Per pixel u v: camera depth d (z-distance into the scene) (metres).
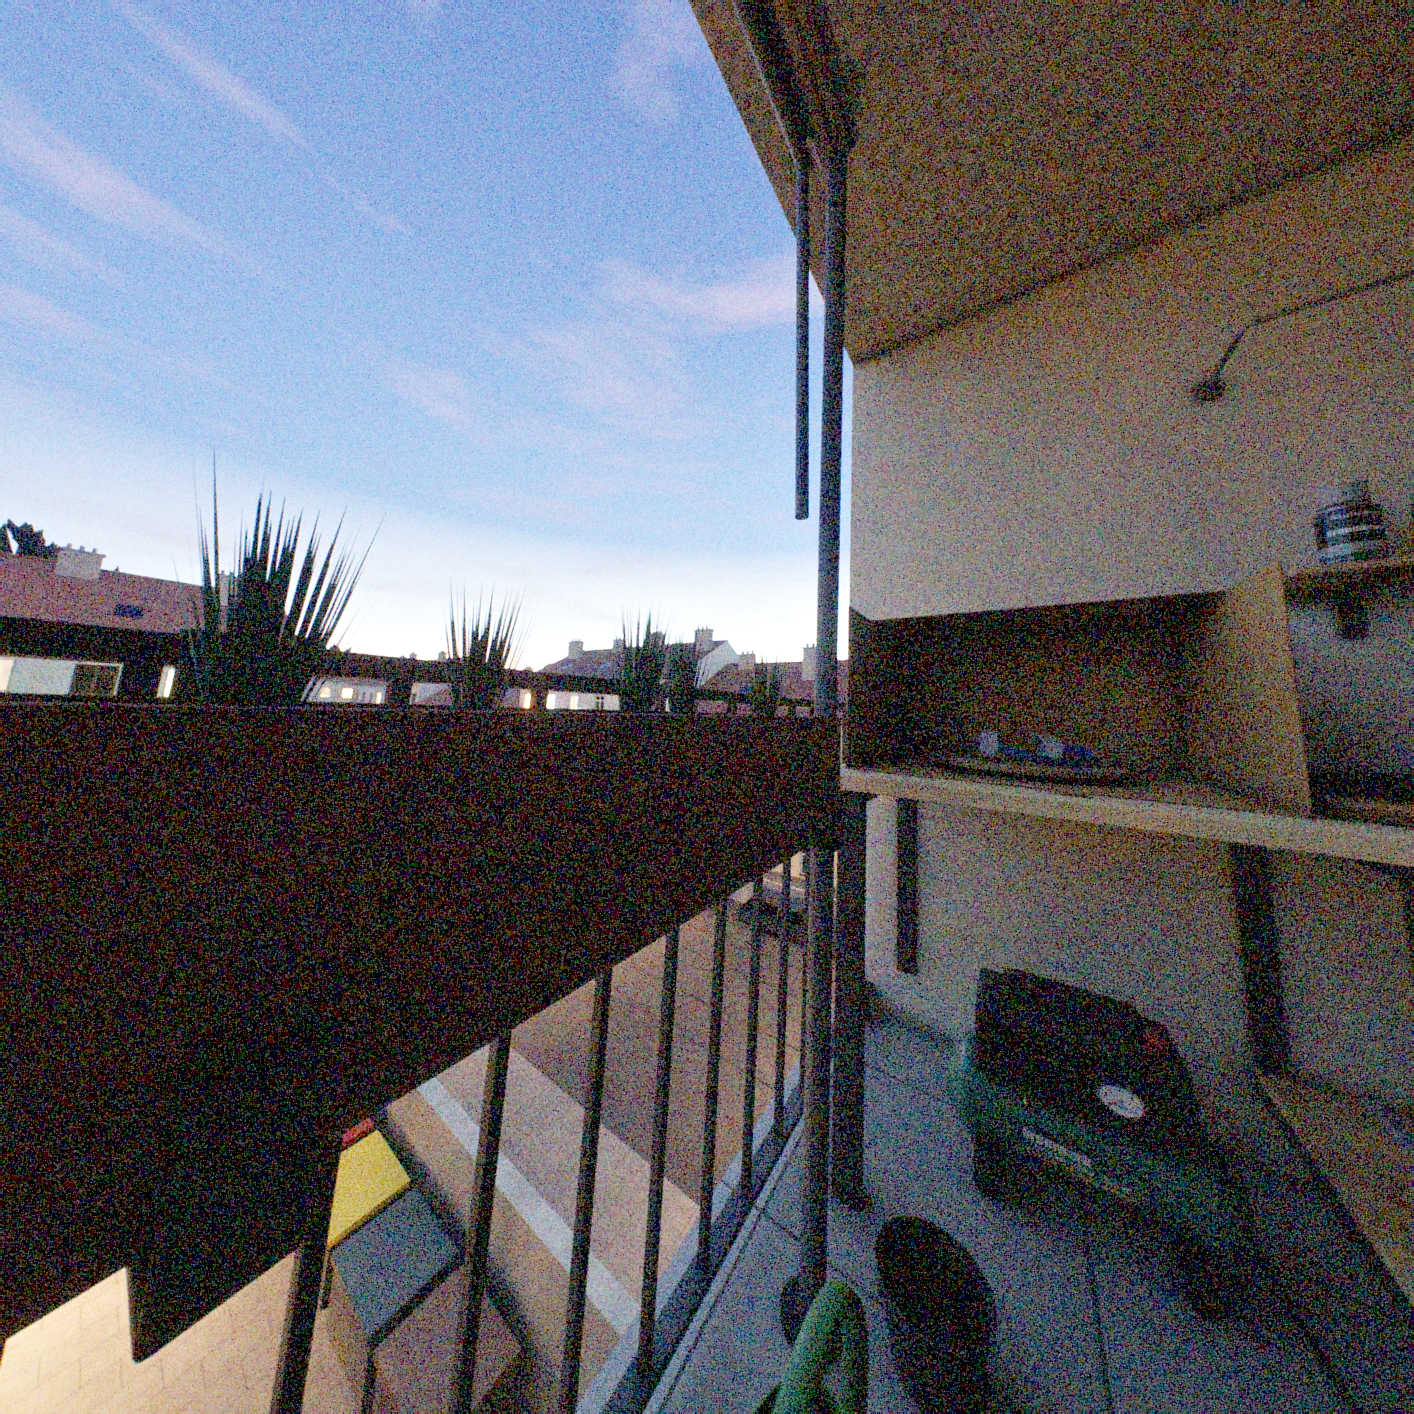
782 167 0.936
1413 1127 0.672
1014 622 0.966
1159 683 0.914
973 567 1.165
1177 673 0.901
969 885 1.068
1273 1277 0.585
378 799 0.123
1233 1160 0.780
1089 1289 0.595
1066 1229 0.665
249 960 0.101
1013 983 0.785
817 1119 0.572
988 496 1.169
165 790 0.092
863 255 1.109
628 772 0.203
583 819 0.181
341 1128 0.114
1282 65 0.767
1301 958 0.777
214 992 0.097
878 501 1.340
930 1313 0.562
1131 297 1.055
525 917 0.158
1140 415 1.013
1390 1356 0.542
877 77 0.799
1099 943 0.925
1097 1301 0.583
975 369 1.235
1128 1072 0.648
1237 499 0.904
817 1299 0.408
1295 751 0.533
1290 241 0.915
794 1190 0.705
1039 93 0.812
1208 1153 0.619
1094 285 1.102
